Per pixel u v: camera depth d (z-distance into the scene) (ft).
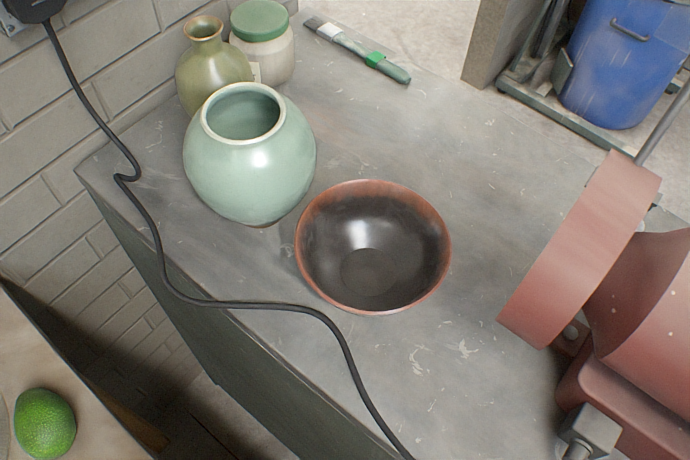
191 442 4.246
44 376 1.786
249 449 4.237
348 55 2.442
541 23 6.402
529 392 1.617
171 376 4.127
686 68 1.087
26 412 1.536
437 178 2.063
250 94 1.738
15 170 1.935
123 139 2.131
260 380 2.379
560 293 1.173
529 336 1.314
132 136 2.141
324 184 2.031
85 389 1.769
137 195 1.981
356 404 1.588
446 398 1.604
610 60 5.543
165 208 1.952
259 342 1.752
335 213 1.795
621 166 1.200
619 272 1.246
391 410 1.580
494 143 2.173
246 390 3.099
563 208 2.005
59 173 2.123
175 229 1.904
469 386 1.625
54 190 2.151
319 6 7.456
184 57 1.867
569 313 1.174
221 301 1.741
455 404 1.594
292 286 1.796
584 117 6.281
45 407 1.556
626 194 1.149
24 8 1.389
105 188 1.995
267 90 1.605
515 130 2.218
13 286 2.252
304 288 1.794
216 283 1.793
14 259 2.174
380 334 1.713
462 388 1.621
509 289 1.811
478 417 1.573
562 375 1.648
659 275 1.170
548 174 2.094
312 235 1.735
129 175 2.031
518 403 1.598
